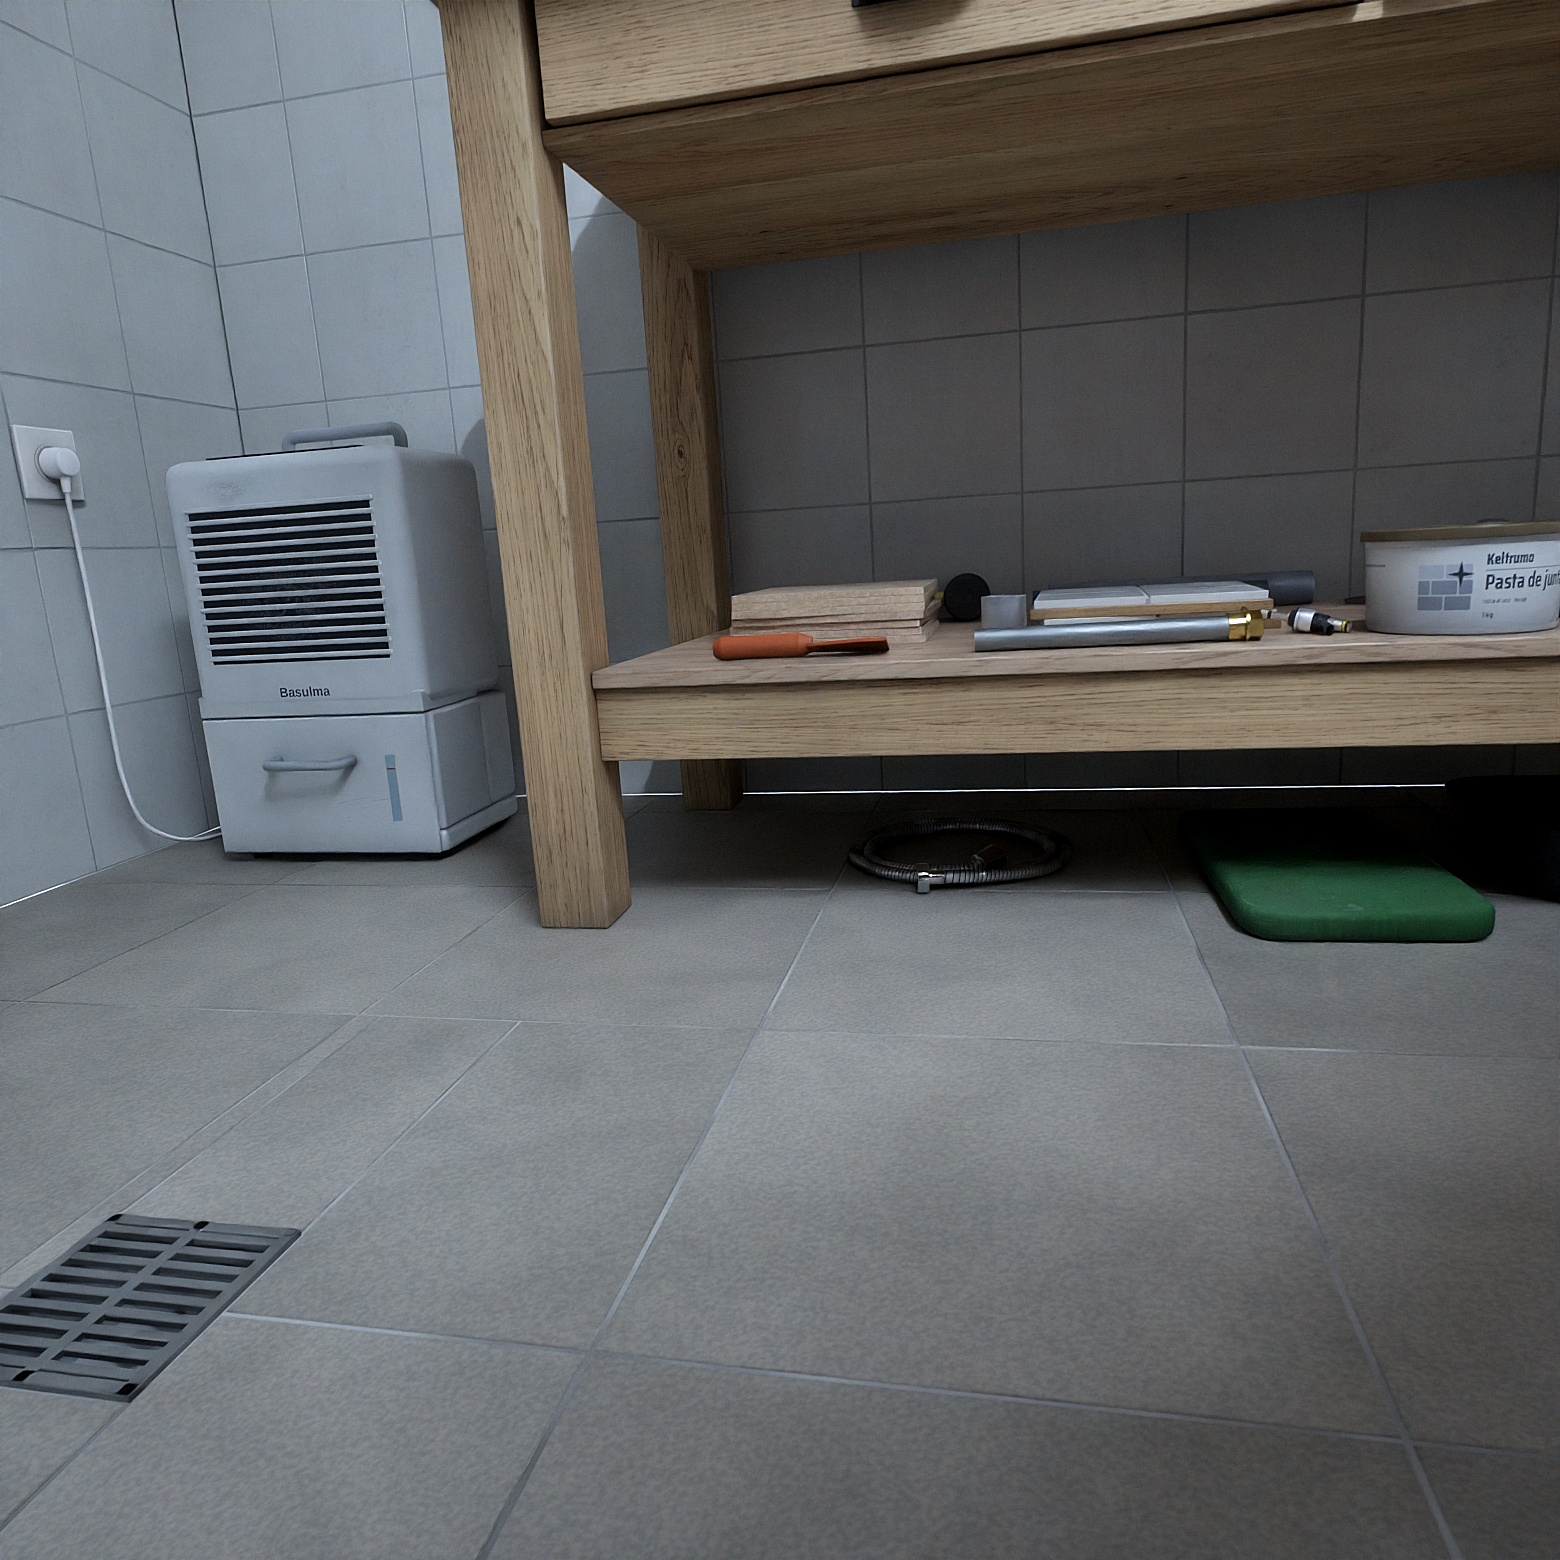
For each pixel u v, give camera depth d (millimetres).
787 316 1436
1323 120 973
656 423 1396
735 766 1512
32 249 1295
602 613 1038
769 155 975
